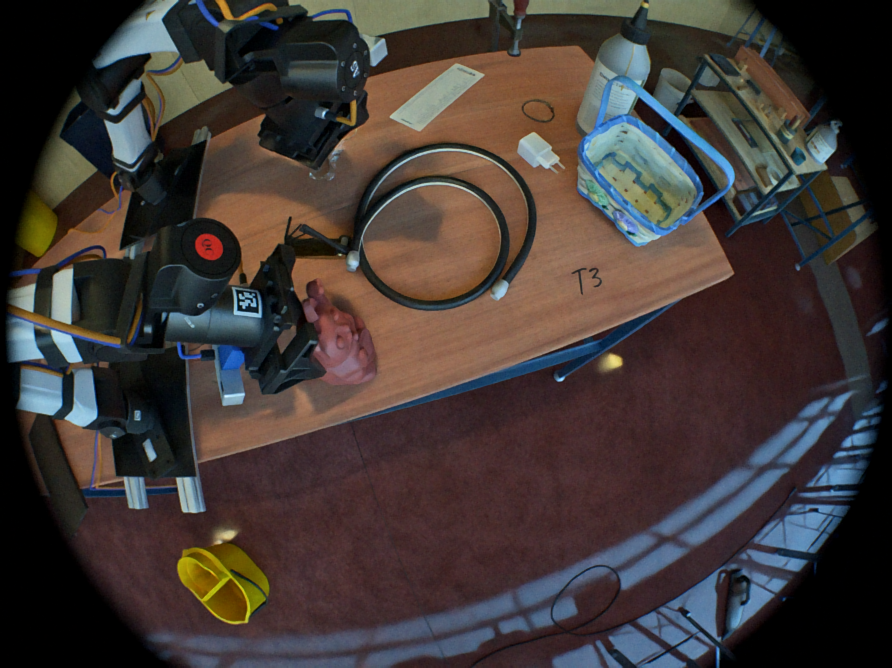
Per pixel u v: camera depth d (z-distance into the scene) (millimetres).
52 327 151
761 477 1448
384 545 1421
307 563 1387
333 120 344
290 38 226
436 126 661
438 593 1362
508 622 1317
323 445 1533
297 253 590
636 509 1448
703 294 1717
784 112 1188
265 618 1289
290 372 393
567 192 623
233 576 1135
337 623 1306
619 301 570
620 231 604
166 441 462
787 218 1882
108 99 264
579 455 1522
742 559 1326
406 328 559
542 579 1374
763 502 1408
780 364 1611
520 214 609
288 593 1339
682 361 1625
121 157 422
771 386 1580
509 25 671
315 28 228
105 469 483
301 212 612
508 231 589
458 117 668
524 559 1403
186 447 471
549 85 700
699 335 1659
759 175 1420
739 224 1671
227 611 1136
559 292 574
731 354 1631
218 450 506
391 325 560
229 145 664
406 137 654
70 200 1968
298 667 1213
